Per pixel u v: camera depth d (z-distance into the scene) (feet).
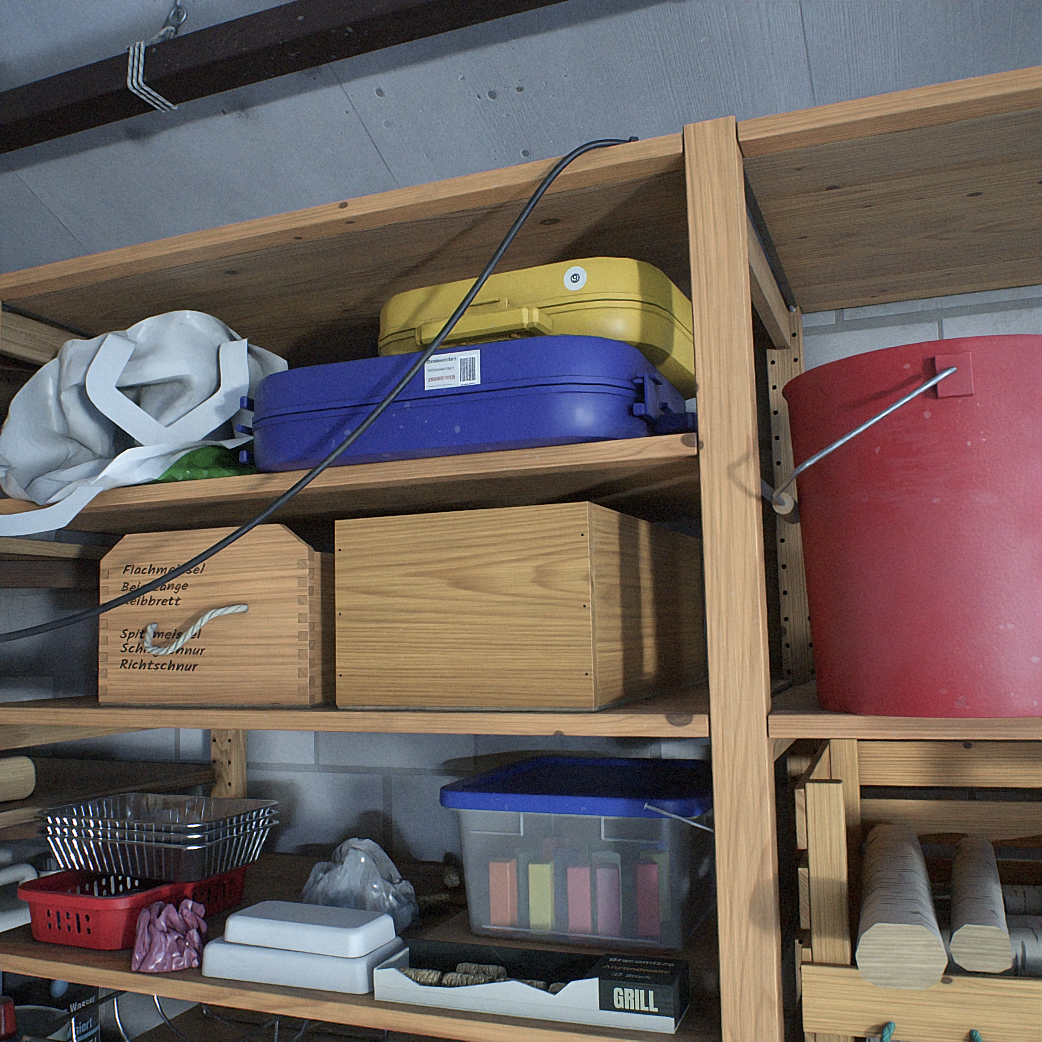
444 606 2.922
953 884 2.714
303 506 3.516
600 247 3.415
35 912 3.490
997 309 3.986
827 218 3.204
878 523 2.381
